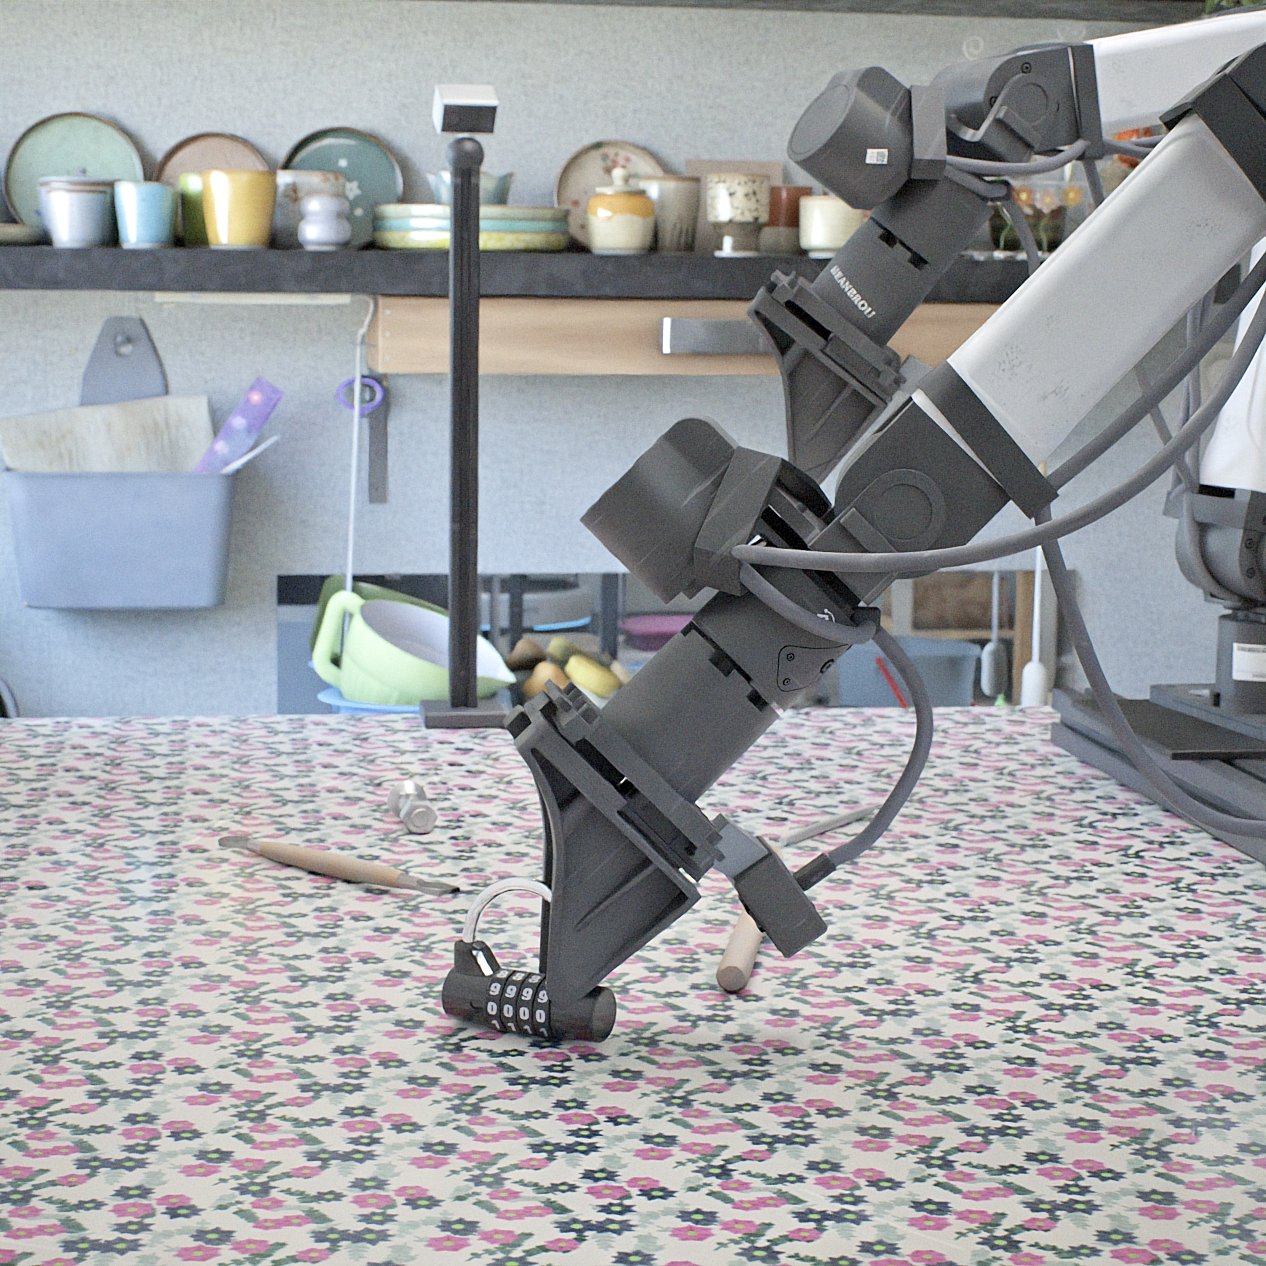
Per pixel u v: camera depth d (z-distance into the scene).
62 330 3.303
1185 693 1.770
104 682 3.370
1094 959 1.295
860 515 1.087
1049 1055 1.134
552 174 3.375
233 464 3.263
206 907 1.378
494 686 3.247
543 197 3.377
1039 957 1.298
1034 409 1.093
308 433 3.370
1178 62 1.600
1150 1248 0.908
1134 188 1.084
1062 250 1.100
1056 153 1.584
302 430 3.368
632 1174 0.977
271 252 3.077
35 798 1.654
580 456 3.430
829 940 1.326
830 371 1.576
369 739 1.879
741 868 1.138
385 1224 0.922
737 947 1.249
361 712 3.223
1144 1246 0.910
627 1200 0.950
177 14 3.275
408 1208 0.938
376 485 3.389
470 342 1.911
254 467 3.364
